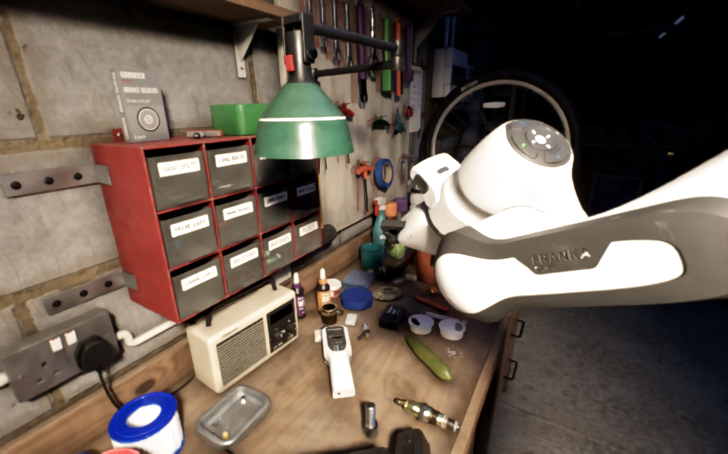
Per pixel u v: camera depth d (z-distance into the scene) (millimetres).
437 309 1054
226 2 628
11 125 506
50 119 542
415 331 944
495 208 398
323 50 1002
